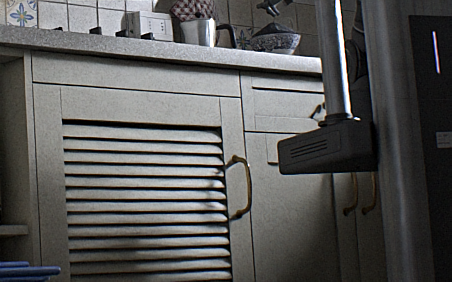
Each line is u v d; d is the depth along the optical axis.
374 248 3.076
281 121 2.965
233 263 2.765
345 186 3.058
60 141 2.545
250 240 2.814
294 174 2.743
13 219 2.506
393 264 2.414
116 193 2.611
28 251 2.454
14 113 2.542
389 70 2.472
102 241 2.562
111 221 2.583
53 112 2.550
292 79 3.023
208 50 2.824
